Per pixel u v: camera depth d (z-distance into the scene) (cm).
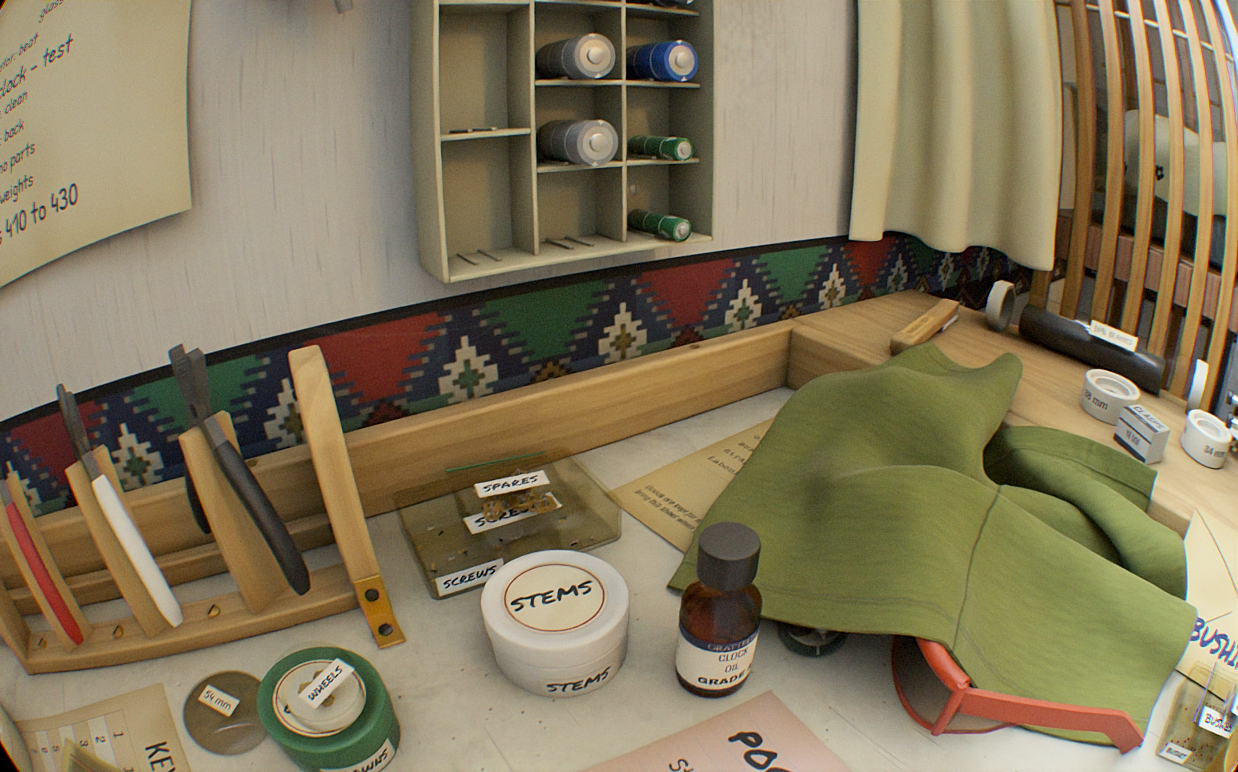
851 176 52.5
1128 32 55.2
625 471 40.3
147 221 23.4
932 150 49.6
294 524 31.1
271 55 25.2
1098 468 28.2
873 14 44.2
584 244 36.9
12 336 19.7
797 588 26.5
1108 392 32.8
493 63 32.1
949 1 41.1
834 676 24.1
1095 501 25.2
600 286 42.1
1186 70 47.3
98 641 19.7
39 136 17.2
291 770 18.1
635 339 45.3
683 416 46.3
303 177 29.0
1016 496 28.3
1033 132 42.6
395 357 35.7
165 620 22.5
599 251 35.3
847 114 49.7
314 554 31.4
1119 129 42.0
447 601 29.0
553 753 21.0
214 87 24.0
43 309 21.1
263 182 27.8
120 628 21.0
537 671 23.0
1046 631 22.3
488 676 24.6
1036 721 16.3
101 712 16.4
